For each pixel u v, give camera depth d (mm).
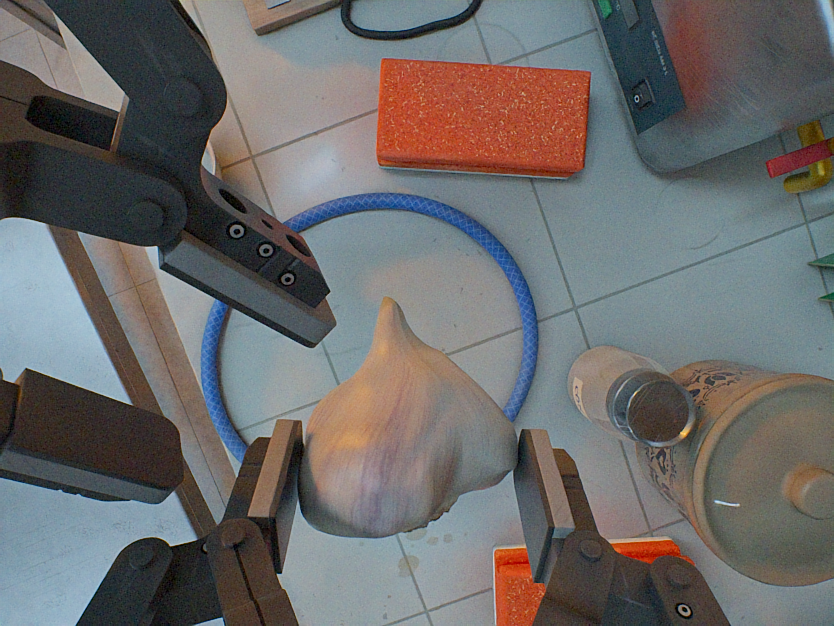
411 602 474
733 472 353
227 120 441
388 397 156
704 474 352
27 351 550
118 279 1246
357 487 143
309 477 152
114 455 120
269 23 424
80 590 571
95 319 555
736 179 447
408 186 446
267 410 460
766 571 362
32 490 562
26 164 76
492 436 159
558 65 439
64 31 434
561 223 449
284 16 423
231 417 460
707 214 449
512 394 451
